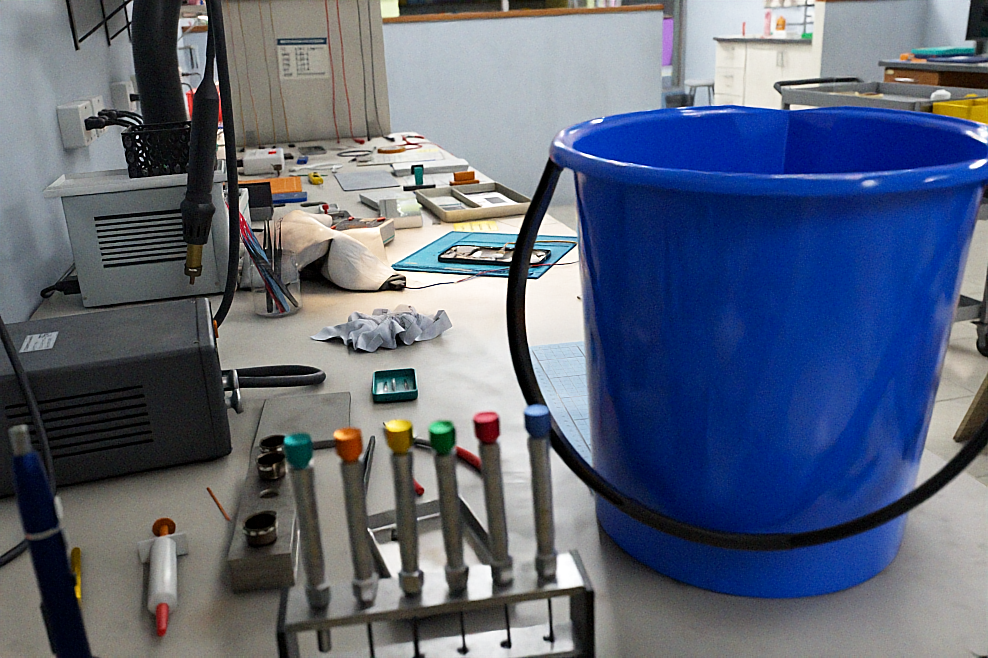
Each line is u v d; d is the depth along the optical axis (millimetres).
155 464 733
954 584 553
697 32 8677
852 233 448
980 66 4488
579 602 475
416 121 5126
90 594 583
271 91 2732
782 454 503
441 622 540
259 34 2672
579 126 608
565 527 633
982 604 533
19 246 1174
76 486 723
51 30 1539
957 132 557
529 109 5275
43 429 672
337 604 454
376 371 905
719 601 547
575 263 1298
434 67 5056
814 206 442
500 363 938
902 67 5025
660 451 537
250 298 1204
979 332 2910
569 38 5202
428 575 474
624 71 5351
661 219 477
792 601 544
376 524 635
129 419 715
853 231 447
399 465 434
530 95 5250
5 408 683
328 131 2813
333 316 1114
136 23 1289
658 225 480
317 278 1273
